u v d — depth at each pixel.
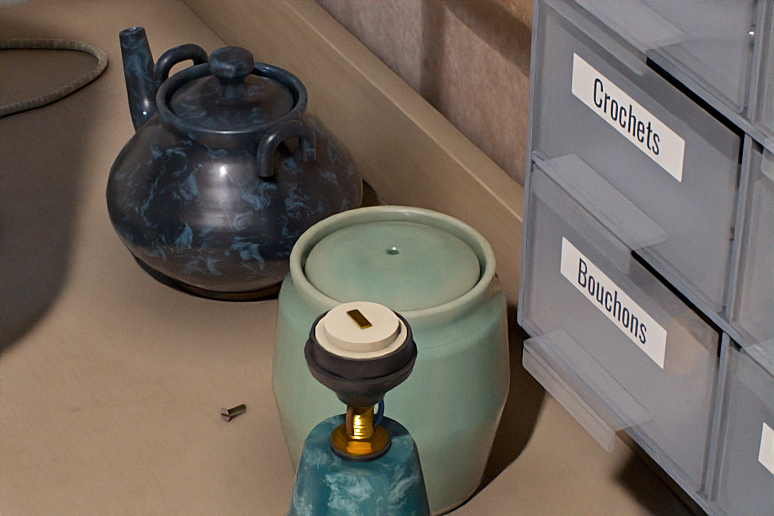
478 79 1.229
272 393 1.169
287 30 1.391
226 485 1.107
